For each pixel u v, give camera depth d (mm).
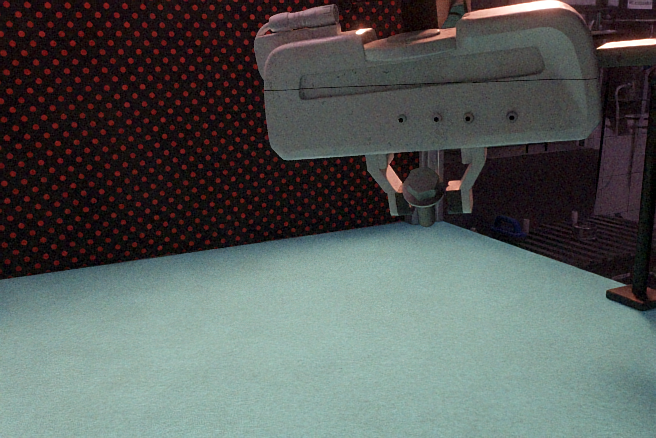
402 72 333
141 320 797
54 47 967
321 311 805
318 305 827
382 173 370
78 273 1016
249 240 1170
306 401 577
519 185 2213
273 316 794
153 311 828
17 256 1004
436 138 340
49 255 1027
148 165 1066
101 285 948
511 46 307
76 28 972
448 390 587
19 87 956
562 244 2011
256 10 1085
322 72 346
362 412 554
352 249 1101
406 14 360
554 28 290
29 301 887
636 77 2762
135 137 1044
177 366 660
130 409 574
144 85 1035
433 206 373
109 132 1023
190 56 1057
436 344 691
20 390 619
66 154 1008
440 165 1263
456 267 972
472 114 328
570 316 757
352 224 1254
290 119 365
